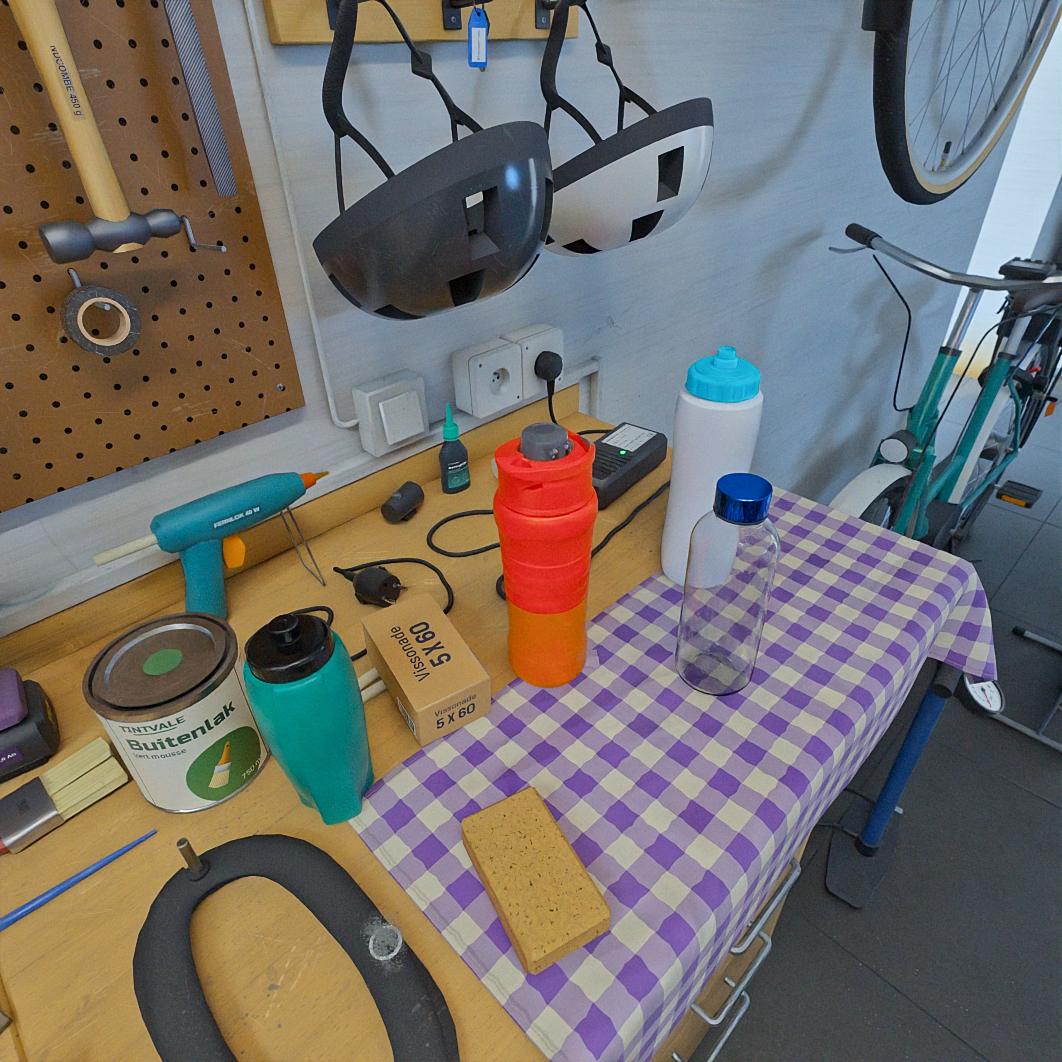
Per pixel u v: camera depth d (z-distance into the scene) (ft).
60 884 1.604
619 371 3.920
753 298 4.679
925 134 5.610
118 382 2.033
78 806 1.755
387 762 1.880
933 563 2.507
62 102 1.557
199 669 1.670
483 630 2.300
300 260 2.328
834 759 1.880
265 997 1.415
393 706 2.041
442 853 1.656
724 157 3.818
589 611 2.363
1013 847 4.649
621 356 3.877
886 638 2.203
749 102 3.780
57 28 1.504
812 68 4.081
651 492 2.986
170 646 1.739
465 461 2.978
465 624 2.327
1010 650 6.142
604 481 2.795
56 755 1.931
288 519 2.652
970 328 10.836
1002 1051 3.716
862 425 7.494
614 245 2.604
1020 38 6.249
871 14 2.457
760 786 1.775
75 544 2.204
